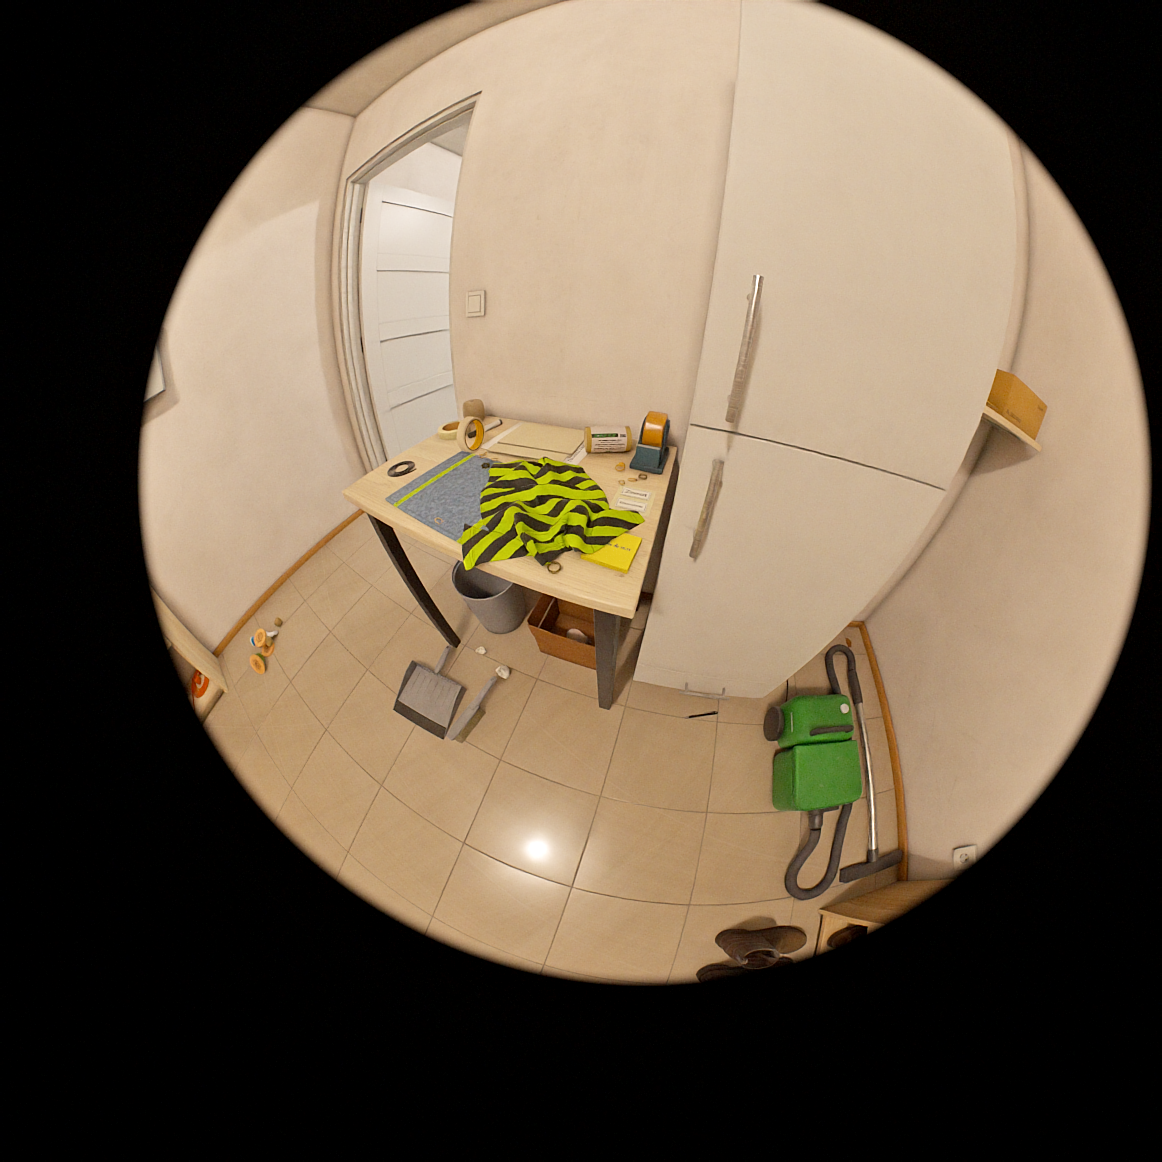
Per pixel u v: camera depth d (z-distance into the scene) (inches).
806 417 13.01
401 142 14.08
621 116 14.47
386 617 33.26
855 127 4.40
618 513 19.51
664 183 18.79
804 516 15.80
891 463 12.85
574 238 23.19
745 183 8.01
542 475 22.46
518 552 16.00
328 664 21.52
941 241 6.15
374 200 23.78
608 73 10.54
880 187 6.01
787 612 20.40
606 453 28.95
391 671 26.19
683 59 8.51
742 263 10.14
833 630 20.82
